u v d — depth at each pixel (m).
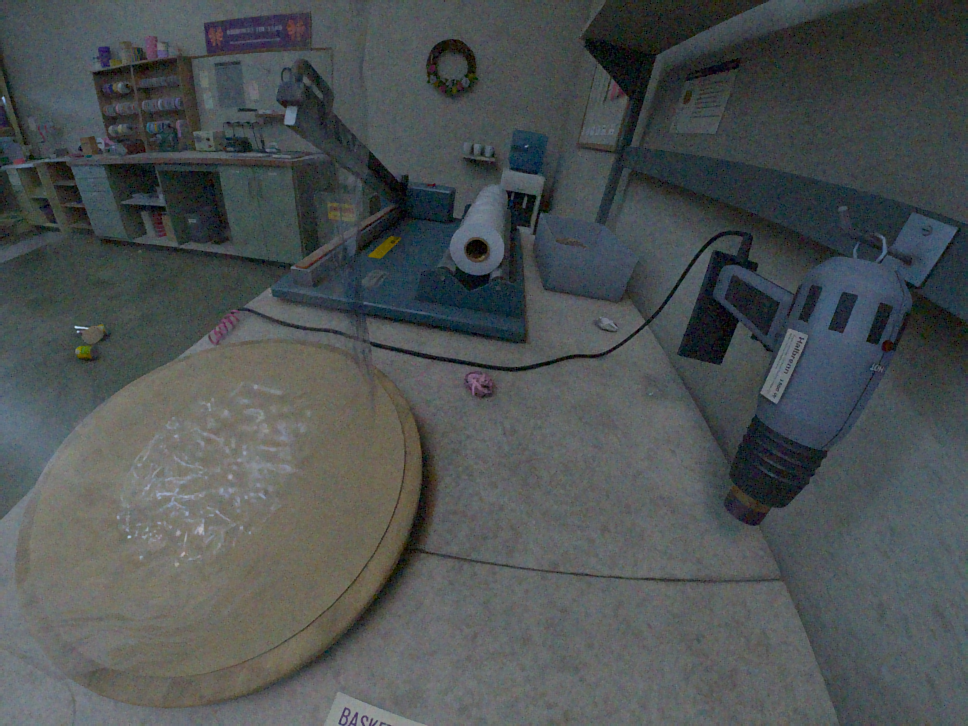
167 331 1.696
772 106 0.355
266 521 0.205
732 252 0.439
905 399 0.182
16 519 0.173
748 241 0.302
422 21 1.869
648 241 0.731
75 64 2.029
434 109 2.215
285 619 0.159
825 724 0.131
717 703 0.157
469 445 0.336
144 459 0.219
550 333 0.545
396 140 2.377
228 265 2.494
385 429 0.291
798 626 0.195
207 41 1.969
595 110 1.339
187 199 2.475
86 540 0.158
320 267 0.521
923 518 0.148
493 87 2.082
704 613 0.211
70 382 1.243
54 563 0.139
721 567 0.244
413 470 0.263
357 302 0.493
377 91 2.174
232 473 0.229
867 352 0.153
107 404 0.254
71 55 1.974
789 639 0.187
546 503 0.290
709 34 0.500
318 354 0.363
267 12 1.861
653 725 0.150
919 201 0.177
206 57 2.044
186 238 2.569
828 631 0.187
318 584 0.179
